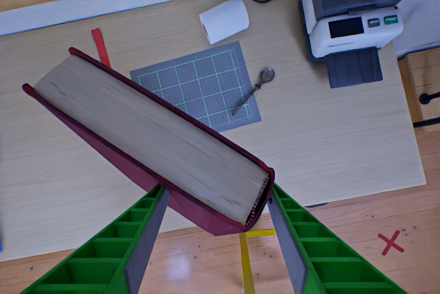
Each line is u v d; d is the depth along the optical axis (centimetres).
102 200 58.8
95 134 12.0
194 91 59.3
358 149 57.2
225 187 12.0
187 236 144.3
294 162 57.6
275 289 140.5
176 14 60.9
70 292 6.6
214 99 59.0
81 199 59.0
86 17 61.9
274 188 12.9
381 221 140.5
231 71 59.3
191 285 142.5
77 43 61.5
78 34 61.6
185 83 59.5
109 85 13.6
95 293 6.7
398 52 133.8
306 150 57.6
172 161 12.3
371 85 58.0
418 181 56.2
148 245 9.7
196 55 59.9
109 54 61.0
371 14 48.5
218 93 59.1
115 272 7.2
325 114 58.0
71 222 58.8
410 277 138.0
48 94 12.9
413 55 132.7
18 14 56.7
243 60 59.3
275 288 140.5
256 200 11.9
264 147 58.1
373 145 57.1
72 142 60.0
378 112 57.5
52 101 12.8
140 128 12.8
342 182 56.9
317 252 8.9
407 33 112.0
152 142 12.5
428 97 126.6
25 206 59.4
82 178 59.3
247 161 12.7
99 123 12.6
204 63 59.7
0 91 61.5
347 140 57.4
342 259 7.9
